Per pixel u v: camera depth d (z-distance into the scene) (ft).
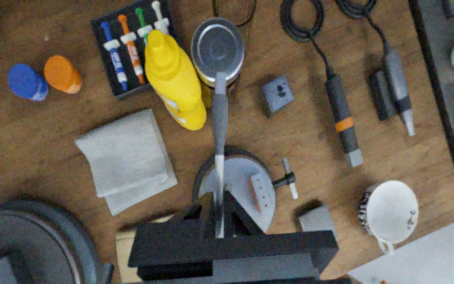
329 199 1.257
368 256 1.272
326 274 1.264
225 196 0.412
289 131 1.241
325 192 1.255
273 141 1.239
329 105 1.248
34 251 1.034
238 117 1.229
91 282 1.120
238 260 0.248
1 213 1.033
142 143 1.143
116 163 1.182
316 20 1.237
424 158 1.275
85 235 1.157
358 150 1.149
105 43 1.185
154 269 0.274
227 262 0.247
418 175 1.275
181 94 0.813
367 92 1.255
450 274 4.216
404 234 1.112
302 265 0.239
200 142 1.223
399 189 1.140
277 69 1.233
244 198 0.917
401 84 1.132
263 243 0.250
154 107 1.210
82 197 1.203
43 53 1.183
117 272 1.218
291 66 1.236
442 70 1.270
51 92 1.188
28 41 1.178
